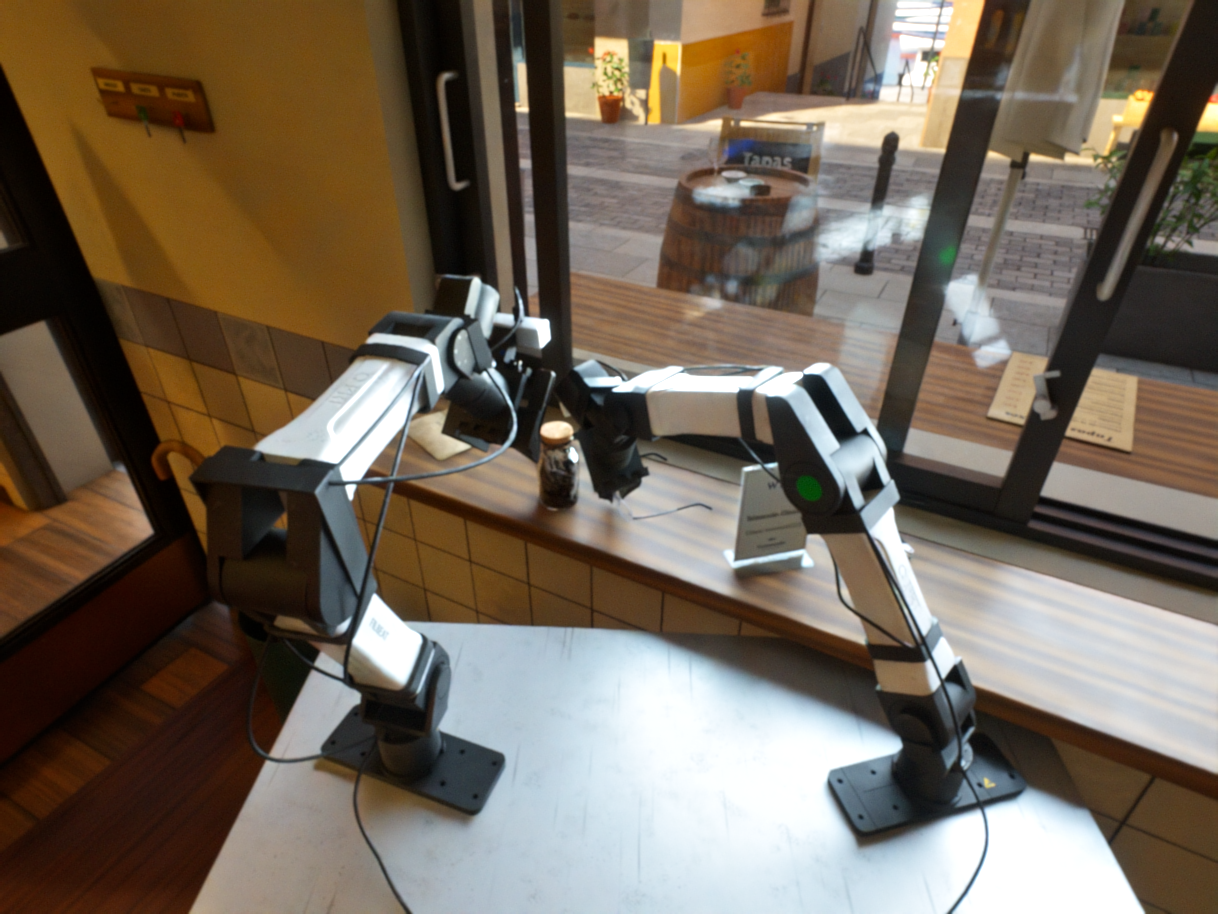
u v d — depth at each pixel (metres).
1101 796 1.111
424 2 1.093
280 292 1.430
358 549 0.548
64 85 1.423
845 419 0.703
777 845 0.743
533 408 0.846
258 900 0.701
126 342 1.790
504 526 1.078
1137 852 1.131
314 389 1.534
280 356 1.533
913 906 0.699
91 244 1.650
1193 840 1.076
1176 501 1.112
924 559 0.998
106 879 1.627
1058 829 0.763
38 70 1.437
